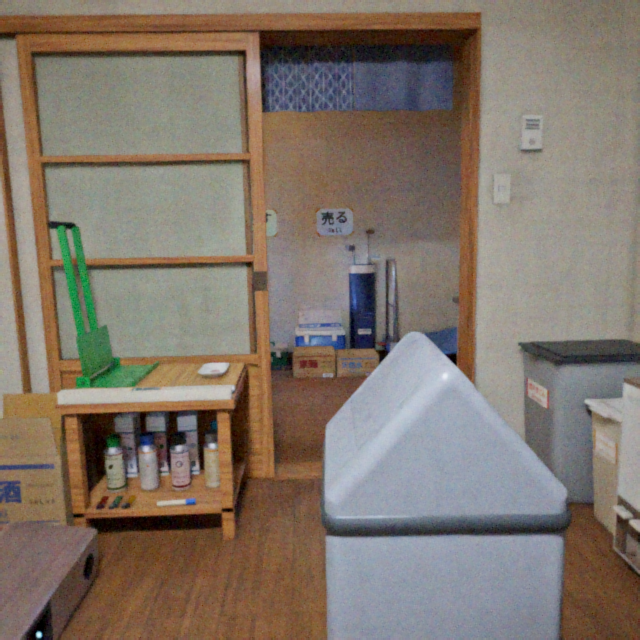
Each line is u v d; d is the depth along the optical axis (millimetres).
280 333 4770
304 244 4667
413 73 2413
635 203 2335
